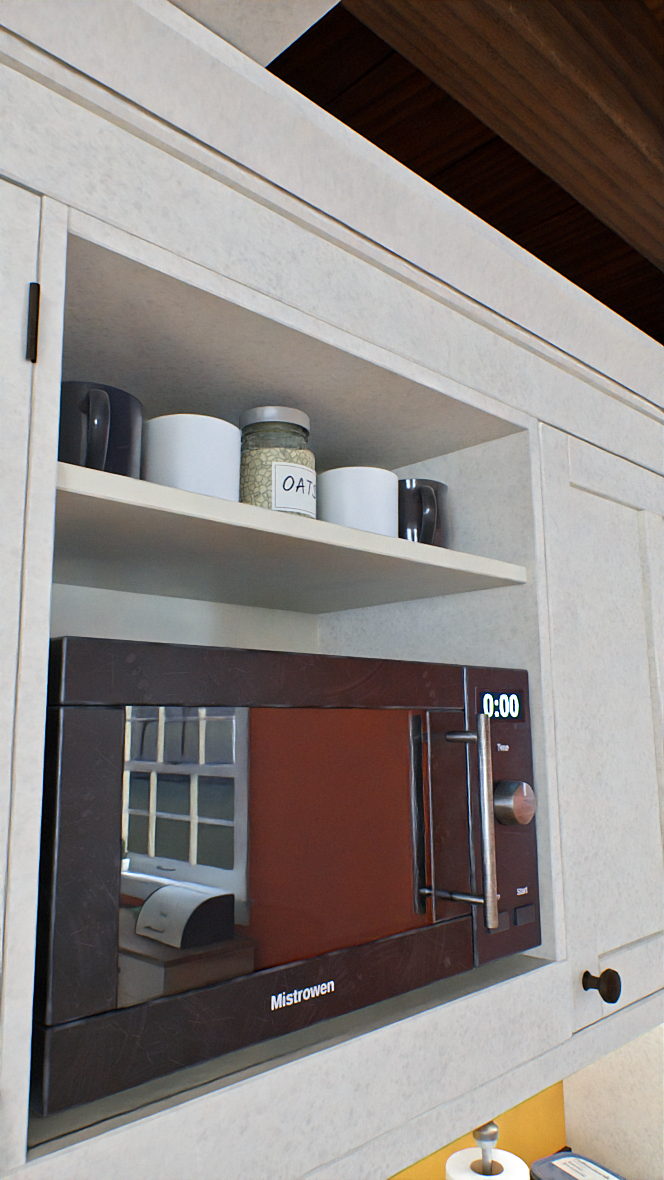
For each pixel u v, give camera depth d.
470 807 0.773
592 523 1.008
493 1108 0.729
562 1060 0.810
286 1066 0.578
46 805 0.505
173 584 0.882
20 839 0.471
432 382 0.801
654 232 0.963
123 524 0.622
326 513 0.844
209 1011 0.550
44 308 0.523
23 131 0.526
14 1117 0.450
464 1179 0.985
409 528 0.892
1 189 0.510
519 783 0.794
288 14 0.567
